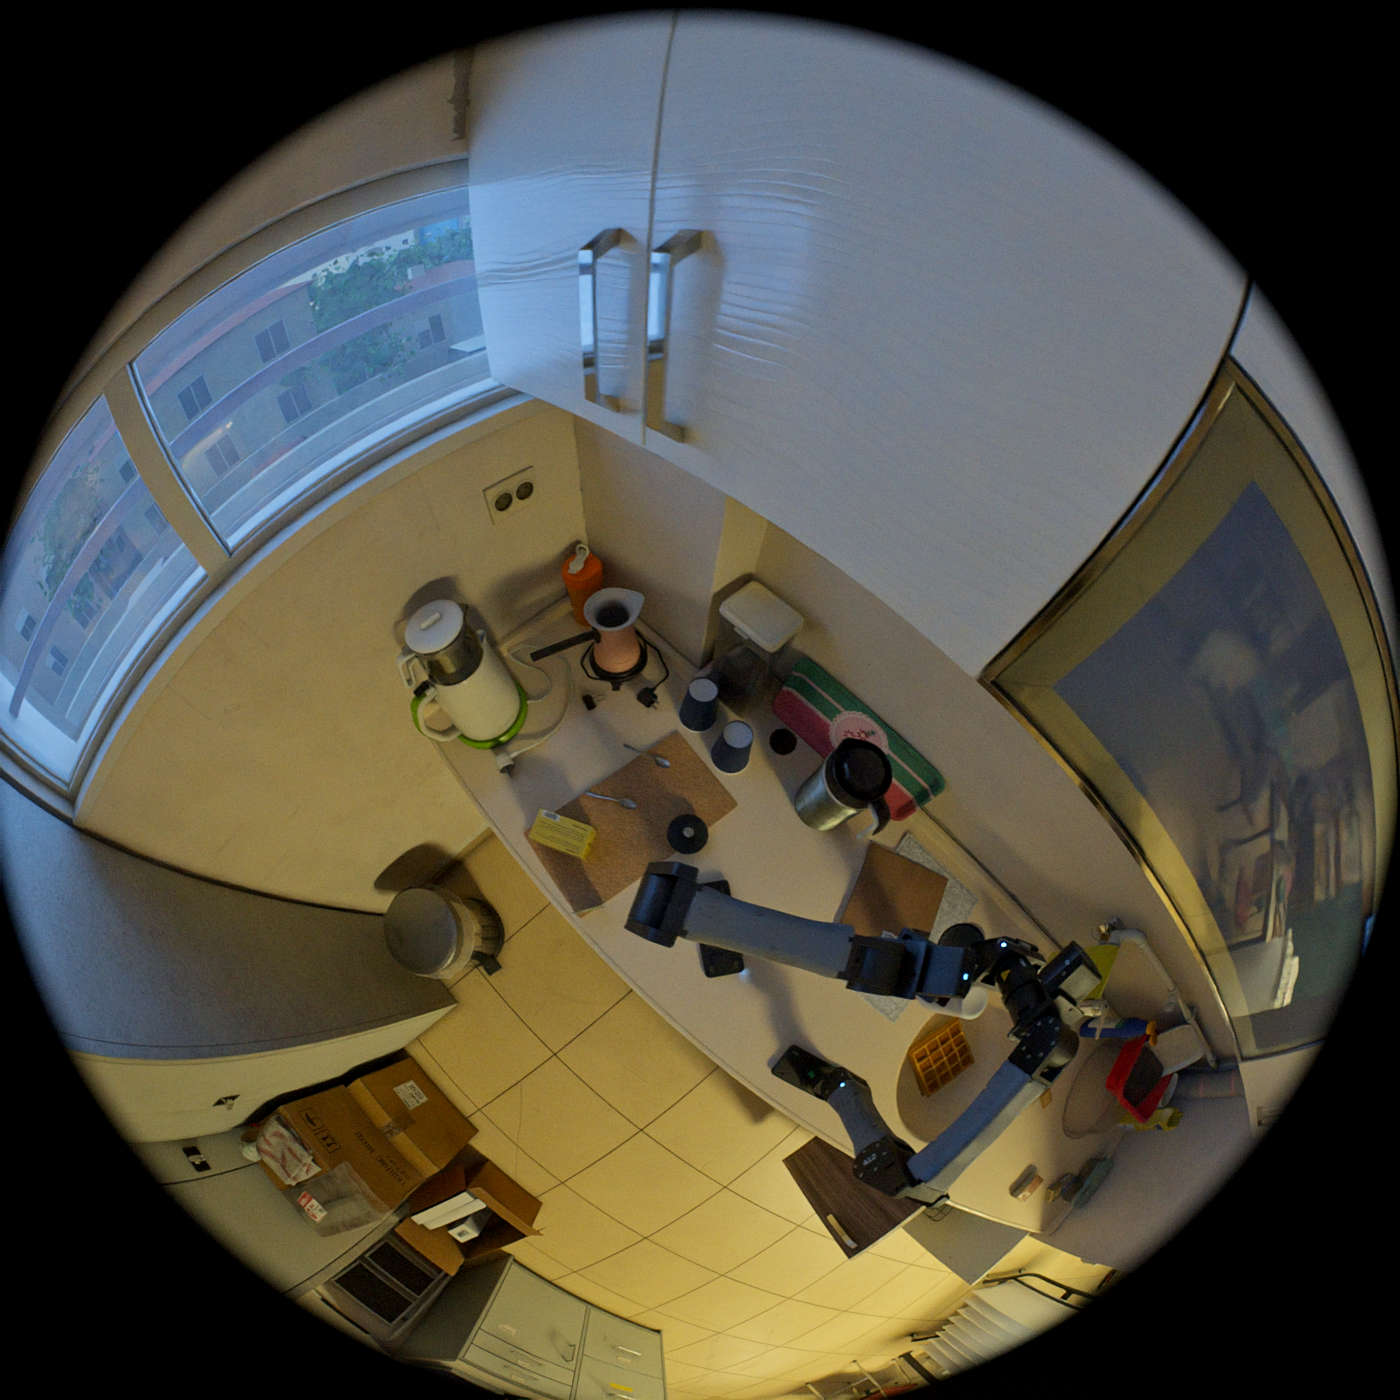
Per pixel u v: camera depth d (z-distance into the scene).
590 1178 1.028
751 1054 0.674
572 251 0.253
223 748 0.499
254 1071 0.362
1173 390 0.074
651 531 0.778
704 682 0.906
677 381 0.320
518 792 0.875
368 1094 0.796
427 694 0.717
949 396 0.185
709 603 0.802
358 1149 0.577
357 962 0.958
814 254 0.162
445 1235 0.609
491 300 0.371
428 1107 0.977
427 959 1.033
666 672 1.024
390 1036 0.940
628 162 0.142
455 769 0.881
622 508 0.793
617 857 0.831
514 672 1.001
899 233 0.119
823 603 0.753
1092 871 0.570
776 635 0.738
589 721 0.961
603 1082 1.255
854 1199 0.642
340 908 1.102
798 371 0.243
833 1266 0.754
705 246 0.195
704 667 1.005
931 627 0.314
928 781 0.809
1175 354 0.058
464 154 0.144
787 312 0.210
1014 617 0.250
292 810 0.735
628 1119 1.188
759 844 0.868
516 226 0.246
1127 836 0.247
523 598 0.964
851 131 0.064
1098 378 0.108
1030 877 0.724
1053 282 0.085
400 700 0.856
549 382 0.435
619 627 0.846
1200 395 0.060
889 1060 0.665
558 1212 0.911
